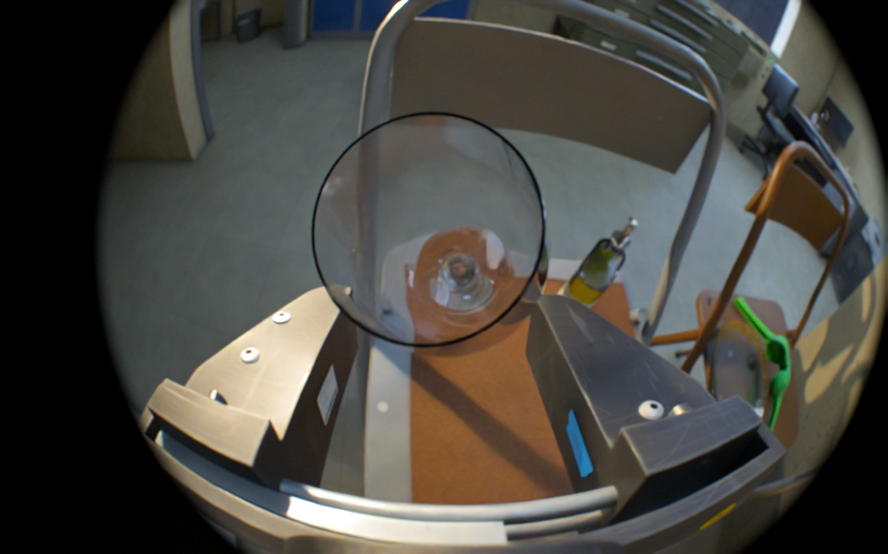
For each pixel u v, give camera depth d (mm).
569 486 306
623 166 1502
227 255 812
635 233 1252
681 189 1537
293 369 68
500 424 342
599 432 61
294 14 1434
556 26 2083
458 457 309
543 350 106
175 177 896
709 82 296
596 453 60
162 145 848
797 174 353
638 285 1106
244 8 1635
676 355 965
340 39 1768
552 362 96
